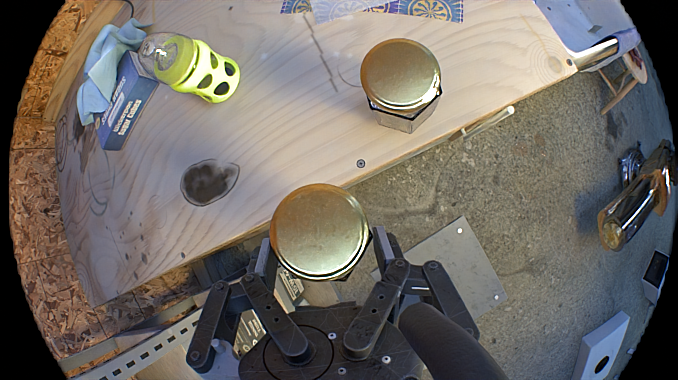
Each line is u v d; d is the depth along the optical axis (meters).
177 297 0.934
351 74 0.307
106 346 0.441
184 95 0.367
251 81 0.337
